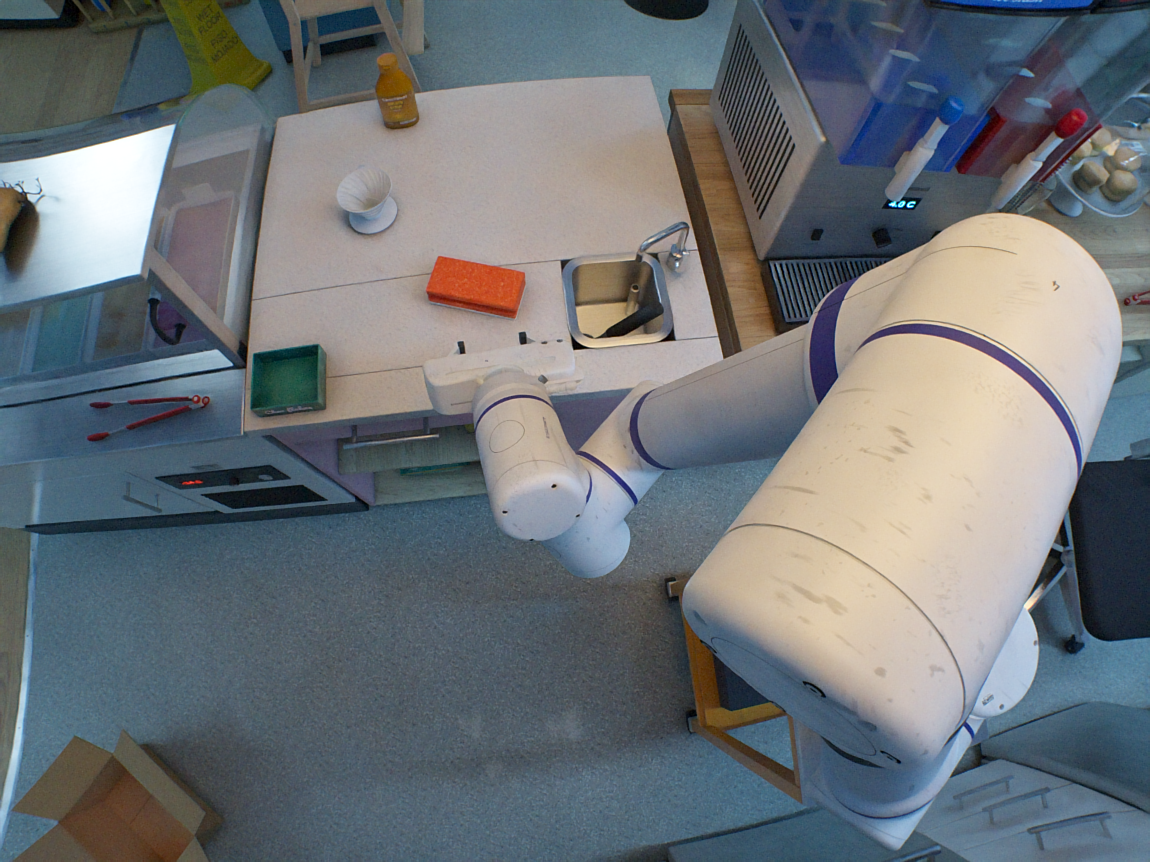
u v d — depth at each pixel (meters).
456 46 2.462
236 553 1.818
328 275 1.079
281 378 1.017
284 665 1.726
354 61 2.432
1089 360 0.222
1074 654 1.780
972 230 0.267
